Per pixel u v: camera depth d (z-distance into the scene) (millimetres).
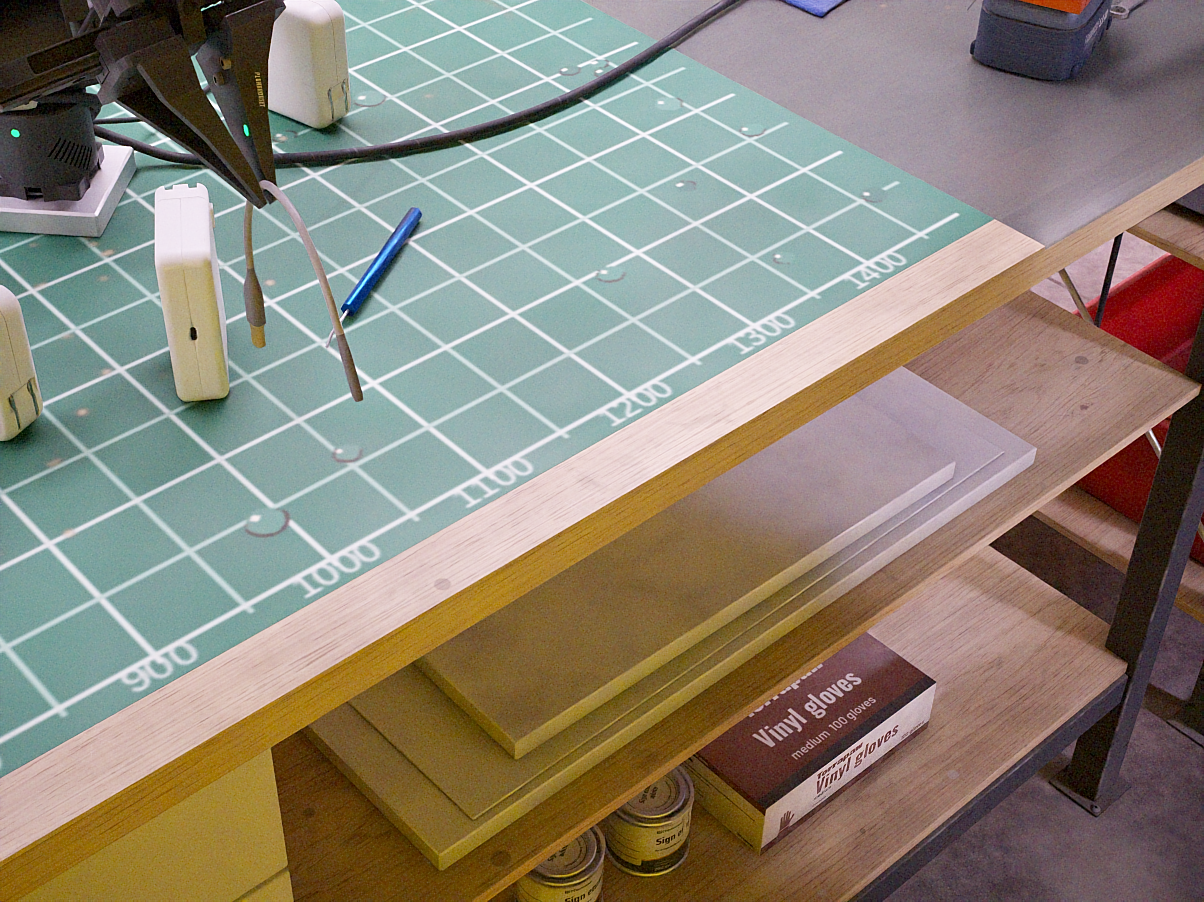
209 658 831
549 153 1184
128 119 1169
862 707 1641
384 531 900
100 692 814
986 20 1268
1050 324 1625
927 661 1775
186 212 942
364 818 1182
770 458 1413
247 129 778
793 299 1062
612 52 1294
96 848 780
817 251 1102
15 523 899
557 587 1297
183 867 879
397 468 937
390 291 1059
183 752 788
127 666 826
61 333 1021
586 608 1281
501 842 1169
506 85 1253
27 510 906
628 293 1063
